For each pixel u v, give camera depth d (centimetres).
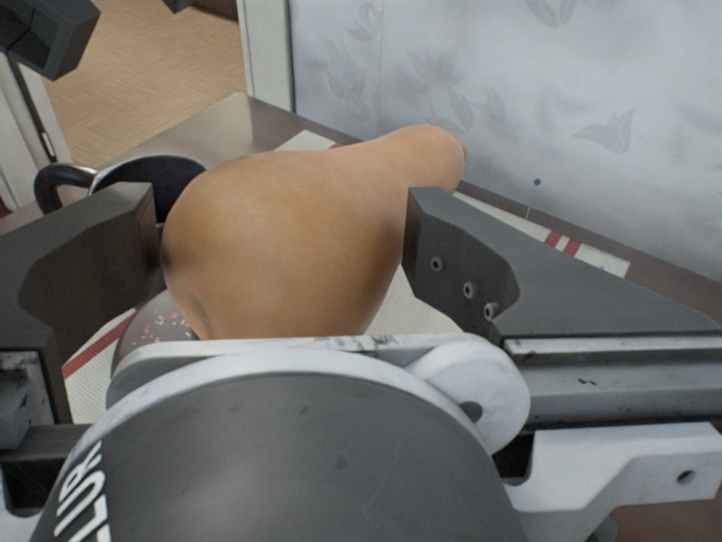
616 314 10.1
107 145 185.5
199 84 218.6
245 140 50.0
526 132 54.9
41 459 7.4
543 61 50.0
